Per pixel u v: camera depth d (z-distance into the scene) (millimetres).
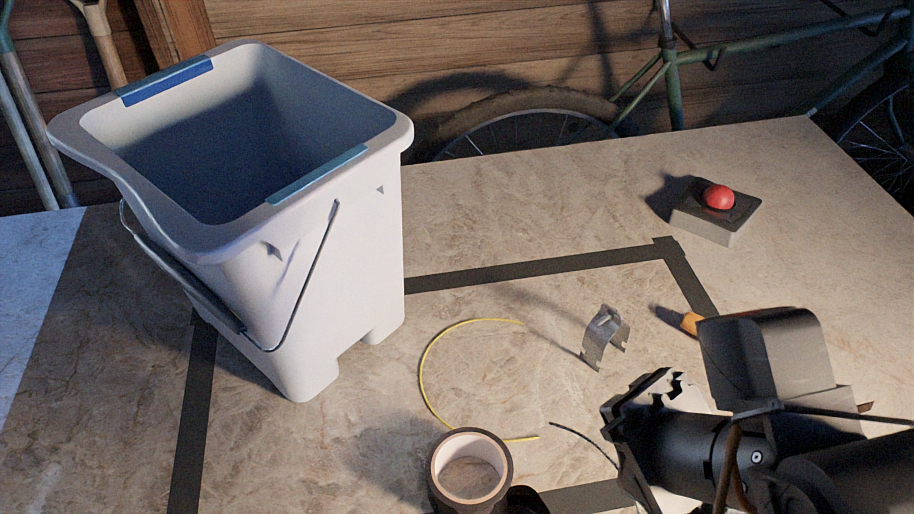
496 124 1786
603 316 810
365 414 818
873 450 299
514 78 1695
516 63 1666
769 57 1777
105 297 973
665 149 1206
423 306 945
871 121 2000
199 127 828
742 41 1382
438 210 1098
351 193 645
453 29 1575
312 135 852
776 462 334
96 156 656
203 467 772
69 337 920
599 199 1108
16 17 1480
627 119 1464
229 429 808
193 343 906
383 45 1574
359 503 736
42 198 1403
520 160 1193
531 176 1158
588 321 917
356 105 745
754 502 365
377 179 665
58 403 842
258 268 632
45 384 863
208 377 864
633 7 1610
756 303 933
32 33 1509
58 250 1050
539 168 1174
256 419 817
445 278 984
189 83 793
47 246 1058
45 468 776
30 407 838
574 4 1582
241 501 741
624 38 1666
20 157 1725
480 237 1047
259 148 912
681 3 1623
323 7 1487
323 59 1575
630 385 481
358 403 830
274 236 592
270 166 940
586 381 845
